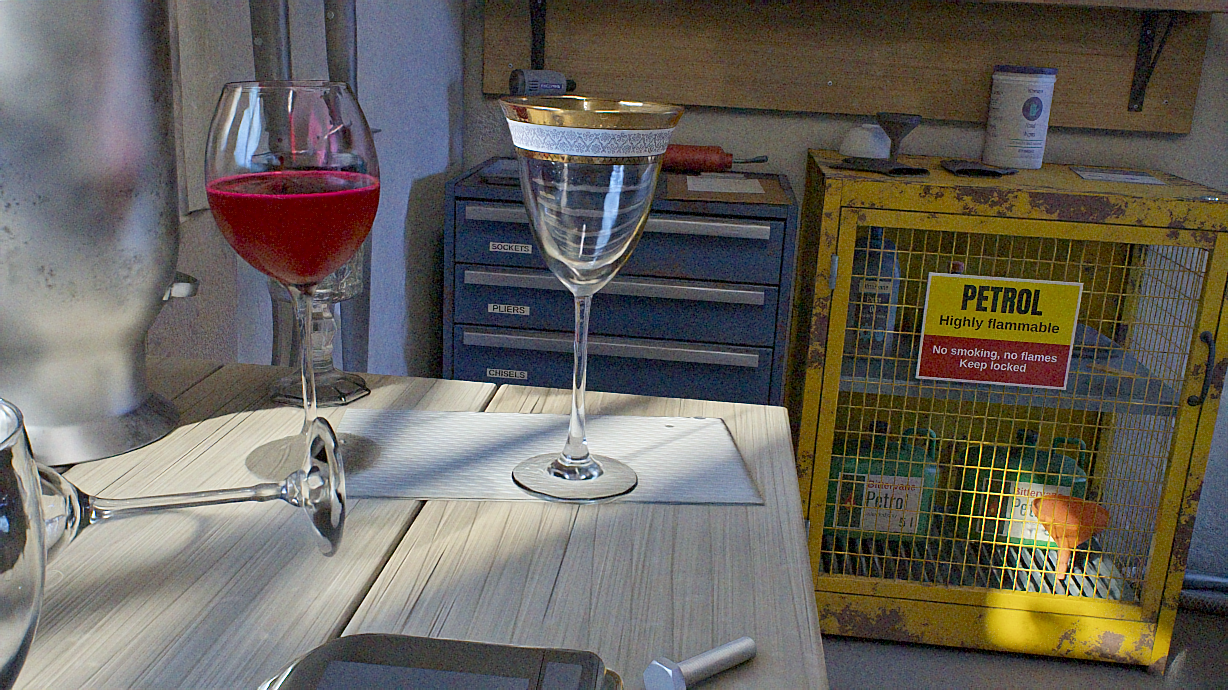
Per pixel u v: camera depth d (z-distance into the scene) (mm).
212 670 470
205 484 650
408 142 2128
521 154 607
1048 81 2259
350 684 250
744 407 830
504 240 2152
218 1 1297
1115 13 2329
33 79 600
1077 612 2190
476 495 649
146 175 661
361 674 254
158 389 804
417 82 2158
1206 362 2037
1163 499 2116
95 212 636
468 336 2175
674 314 2155
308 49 1586
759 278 2119
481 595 542
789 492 682
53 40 600
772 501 667
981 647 2231
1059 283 2031
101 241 642
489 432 748
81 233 633
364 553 578
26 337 643
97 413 689
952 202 2010
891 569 2347
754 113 2493
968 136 2458
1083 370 2286
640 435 757
